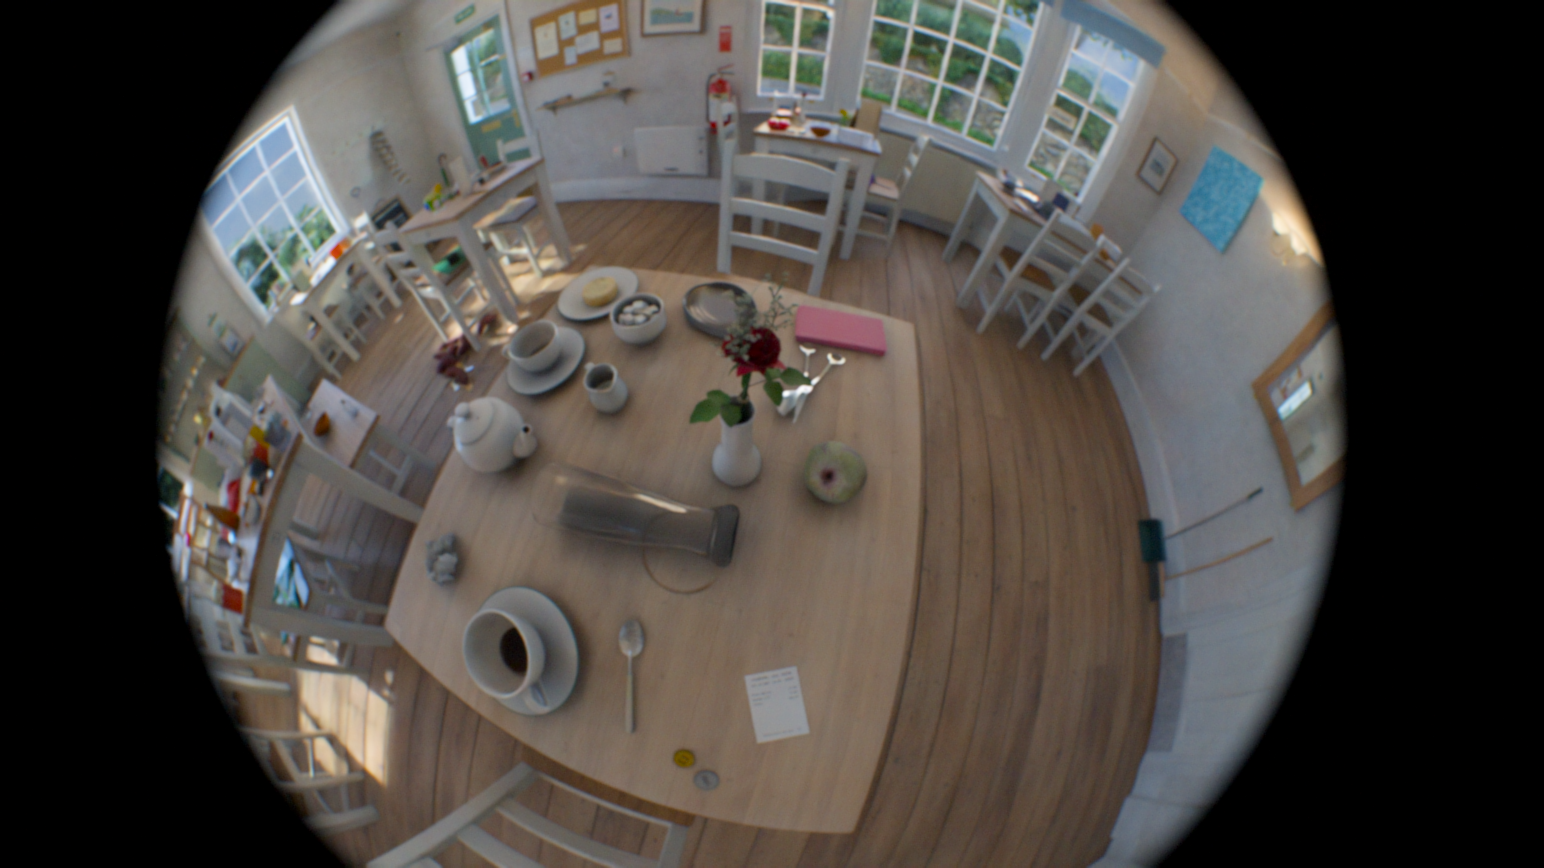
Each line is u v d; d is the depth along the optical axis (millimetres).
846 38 1247
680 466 416
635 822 565
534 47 1124
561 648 284
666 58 1347
